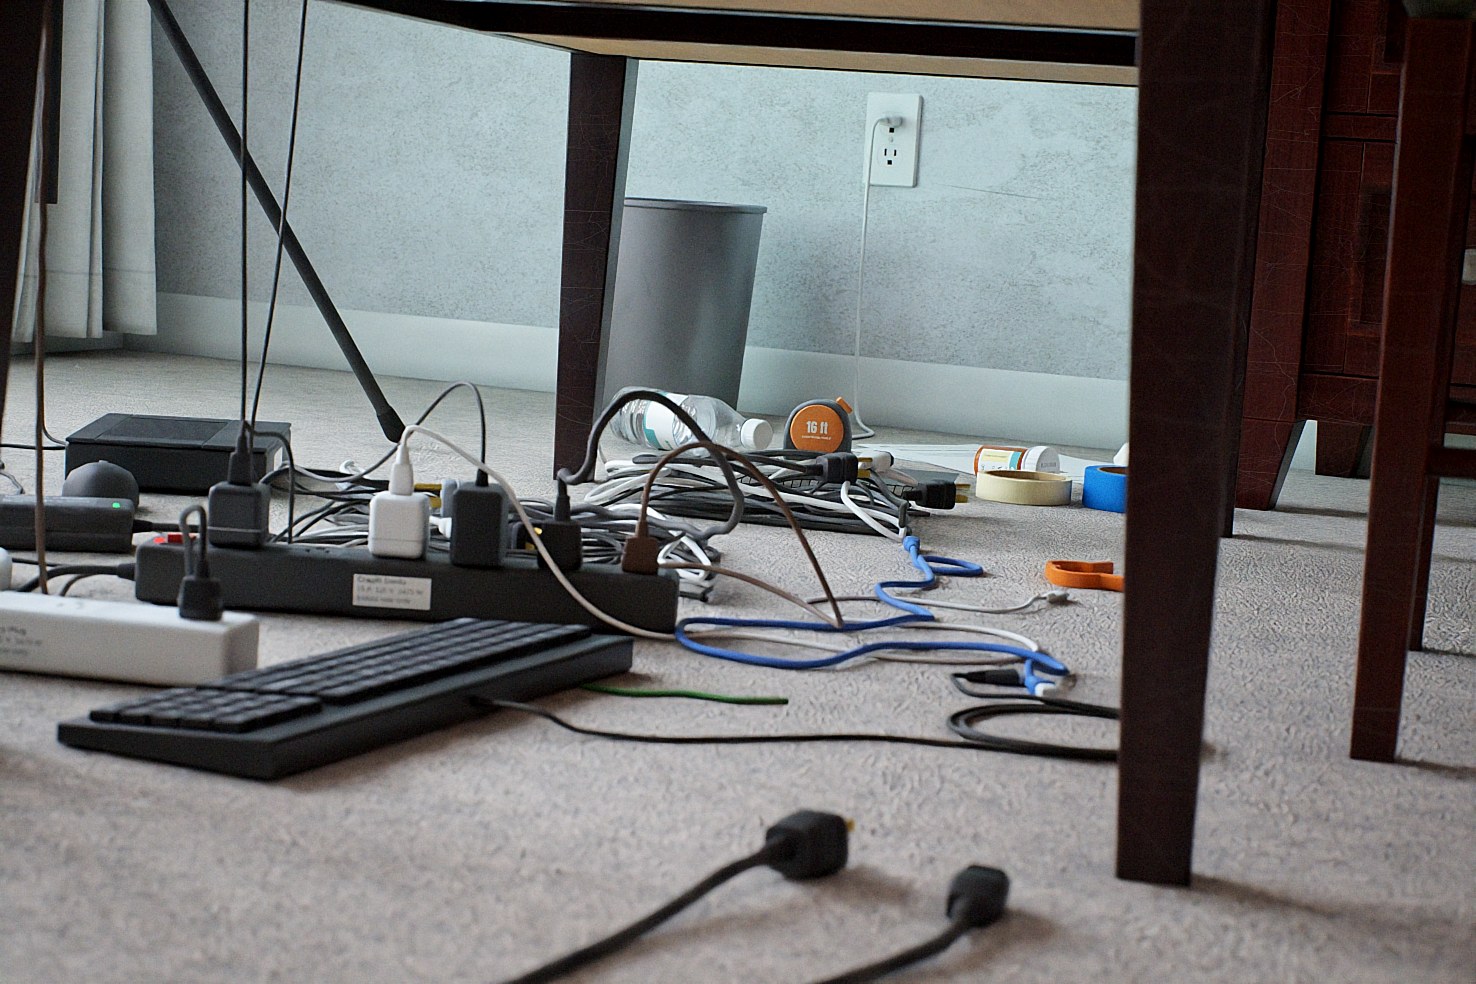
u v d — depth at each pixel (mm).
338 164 3633
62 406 2963
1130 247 3198
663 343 3147
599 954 1046
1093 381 3225
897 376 3322
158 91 3741
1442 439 1875
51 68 2528
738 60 2443
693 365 3159
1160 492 1197
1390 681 1505
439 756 1382
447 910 1105
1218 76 1172
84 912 1070
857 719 1541
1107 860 1255
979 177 3267
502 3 2118
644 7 1639
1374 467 1494
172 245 3754
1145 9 1175
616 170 2517
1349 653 1871
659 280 3132
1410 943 1146
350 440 2806
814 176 3354
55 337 3653
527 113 3510
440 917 1094
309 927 1069
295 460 2603
